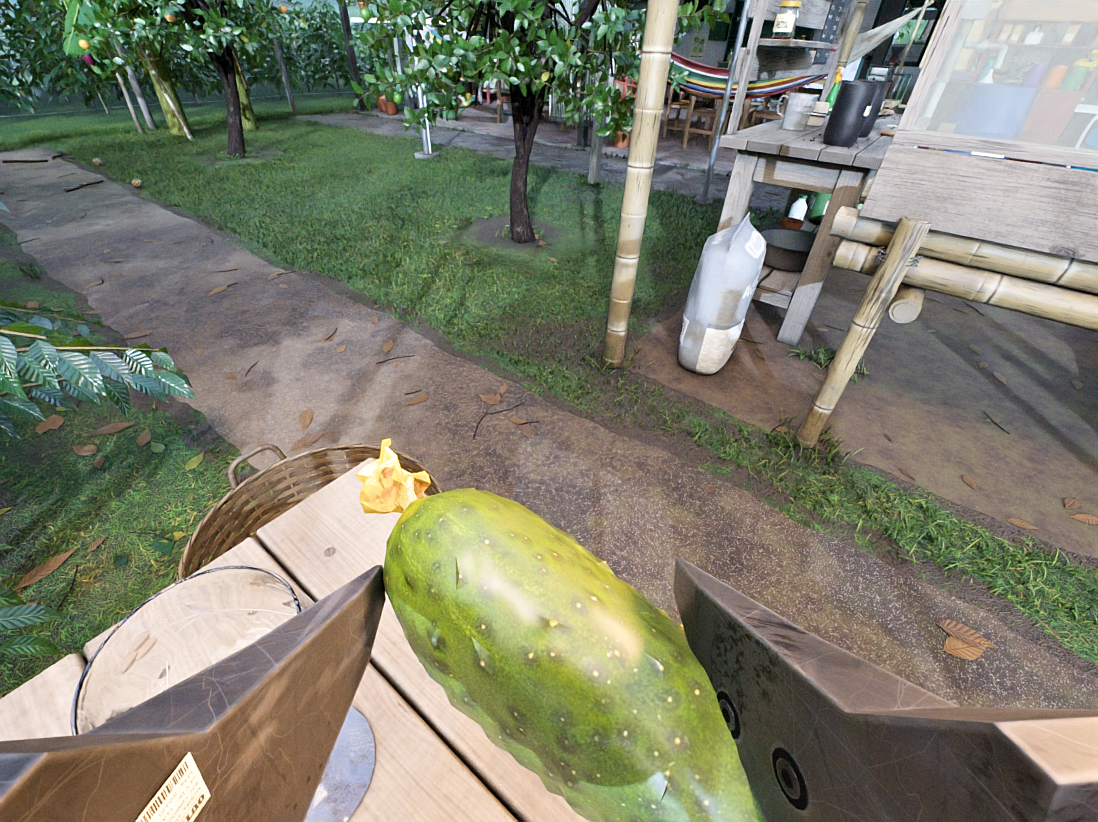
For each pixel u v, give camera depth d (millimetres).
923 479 1530
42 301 2362
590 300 2492
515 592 100
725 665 94
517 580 102
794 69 2299
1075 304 1097
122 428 1618
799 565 1264
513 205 3105
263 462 1515
